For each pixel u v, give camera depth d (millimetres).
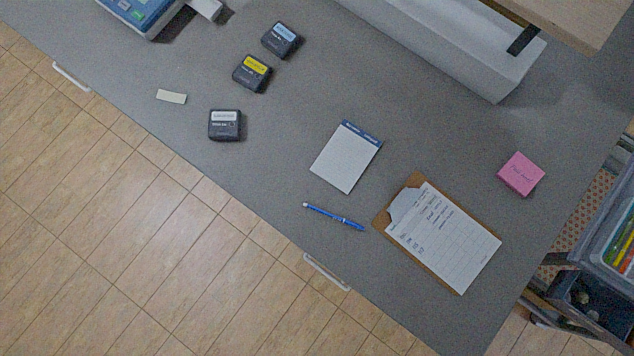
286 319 1711
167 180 1843
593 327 929
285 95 961
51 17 1010
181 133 943
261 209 904
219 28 1000
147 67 979
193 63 980
